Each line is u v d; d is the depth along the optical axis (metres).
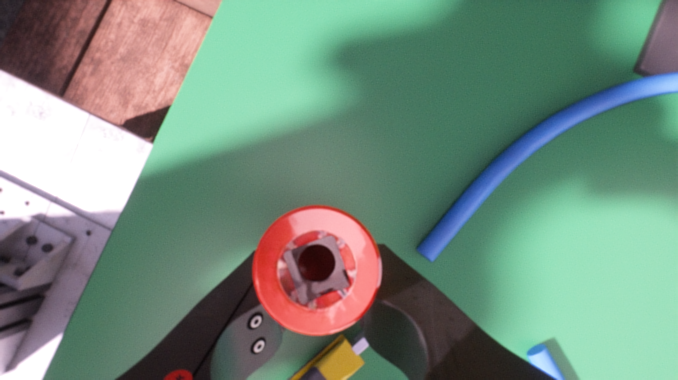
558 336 0.358
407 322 0.130
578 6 0.375
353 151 0.362
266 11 0.367
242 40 0.364
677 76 0.349
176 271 0.352
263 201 0.357
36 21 1.093
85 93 1.086
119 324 0.348
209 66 0.362
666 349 0.360
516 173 0.365
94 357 0.346
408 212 0.360
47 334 0.584
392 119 0.364
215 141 0.359
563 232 0.363
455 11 0.372
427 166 0.363
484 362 0.113
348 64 0.366
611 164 0.368
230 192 0.357
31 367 0.581
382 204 0.360
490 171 0.351
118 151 0.611
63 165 0.608
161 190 0.355
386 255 0.152
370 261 0.118
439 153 0.364
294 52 0.365
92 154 0.610
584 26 0.374
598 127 0.370
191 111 0.360
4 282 0.519
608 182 0.367
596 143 0.369
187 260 0.352
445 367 0.113
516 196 0.364
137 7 1.103
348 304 0.117
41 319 0.585
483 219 0.362
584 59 0.373
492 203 0.363
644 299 0.362
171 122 0.359
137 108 1.088
